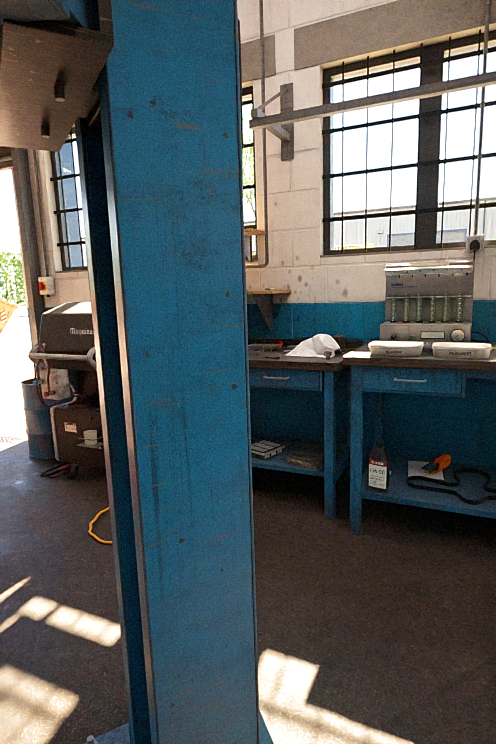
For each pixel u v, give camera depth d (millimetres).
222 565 986
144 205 803
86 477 3220
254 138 3032
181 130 815
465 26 2389
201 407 910
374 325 2849
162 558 916
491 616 1762
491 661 1553
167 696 968
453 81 2058
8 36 605
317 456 2741
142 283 821
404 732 1316
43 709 1425
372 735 1311
